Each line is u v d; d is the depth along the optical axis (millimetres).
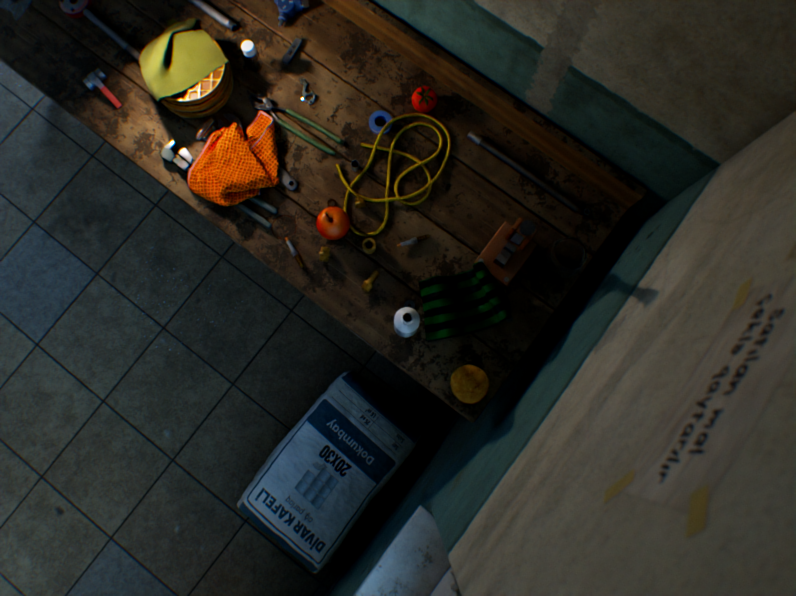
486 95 1306
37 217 2223
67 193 2238
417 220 1327
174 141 1365
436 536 1281
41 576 1989
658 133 1084
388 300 1295
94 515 2025
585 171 1302
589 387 859
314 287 1301
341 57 1401
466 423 1742
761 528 342
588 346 1032
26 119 2295
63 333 2141
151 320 2148
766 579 312
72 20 1425
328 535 1784
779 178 717
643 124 1091
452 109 1375
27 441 2071
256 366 2115
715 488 411
